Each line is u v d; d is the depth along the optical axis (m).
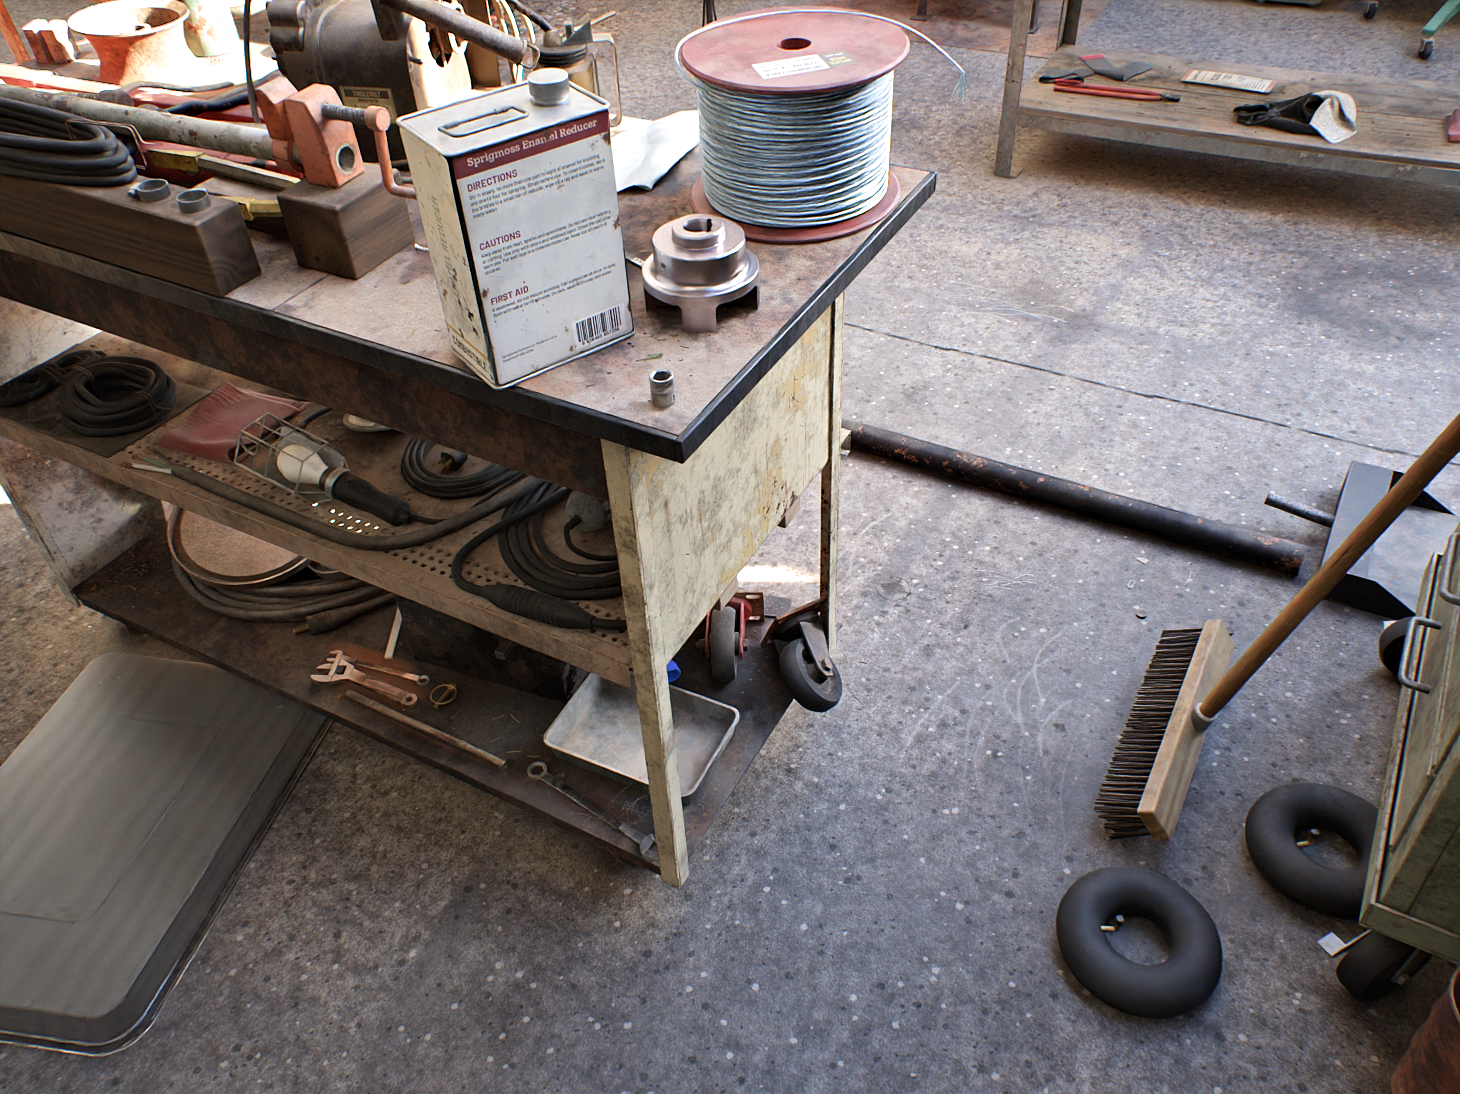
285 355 1.535
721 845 1.918
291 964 1.803
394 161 1.576
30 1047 1.735
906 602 2.319
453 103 1.115
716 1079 1.641
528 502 1.699
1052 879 1.848
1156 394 2.806
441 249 1.137
